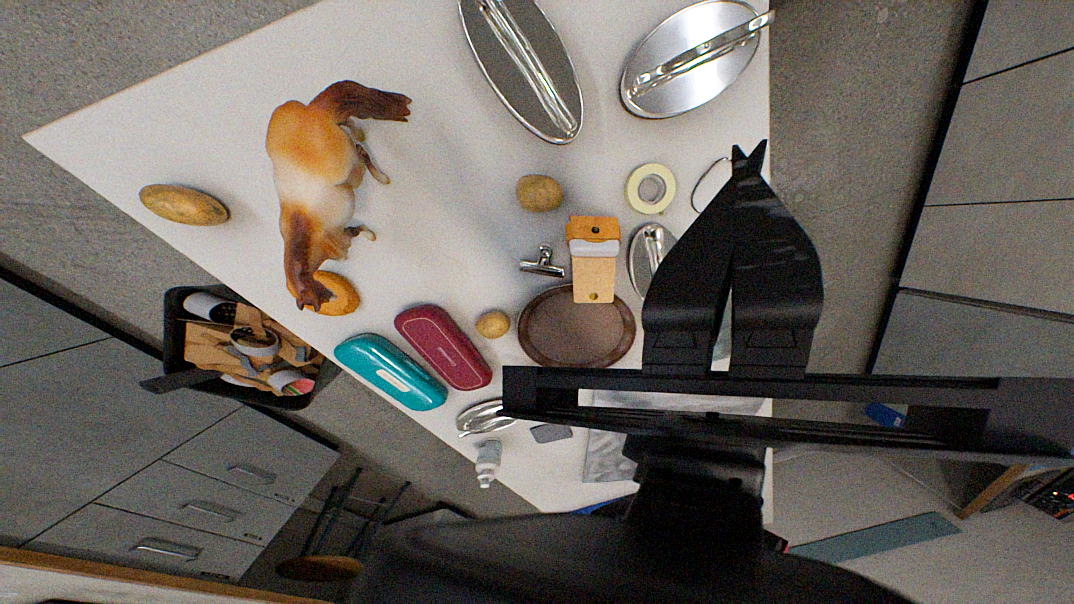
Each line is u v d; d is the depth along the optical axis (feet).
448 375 1.535
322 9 0.820
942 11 2.825
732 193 0.296
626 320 1.576
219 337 2.529
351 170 0.810
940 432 0.290
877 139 3.447
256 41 0.839
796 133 3.295
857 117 3.279
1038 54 2.521
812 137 3.342
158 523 3.001
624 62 0.971
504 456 2.243
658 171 1.138
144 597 2.875
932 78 3.149
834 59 2.938
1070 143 2.592
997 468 5.886
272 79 0.888
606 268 1.331
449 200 1.147
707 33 0.901
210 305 2.349
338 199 0.846
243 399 2.896
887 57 2.985
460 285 1.365
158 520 3.011
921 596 4.907
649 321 0.295
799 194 3.720
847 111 3.230
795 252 0.258
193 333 2.476
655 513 0.230
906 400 0.256
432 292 1.367
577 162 1.127
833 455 7.399
